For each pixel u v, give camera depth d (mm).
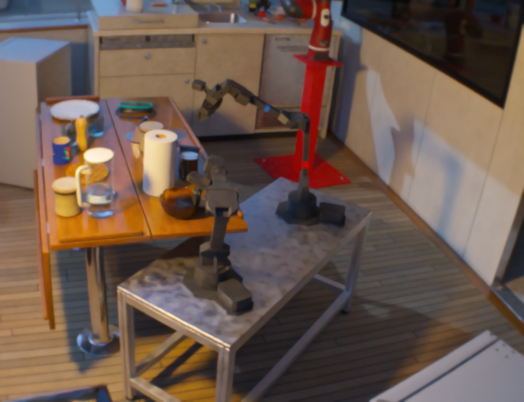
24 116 3532
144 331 2777
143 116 3094
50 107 3120
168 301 2080
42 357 2542
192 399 2448
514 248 3729
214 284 2126
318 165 4453
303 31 4366
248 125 4631
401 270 3409
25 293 2903
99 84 4078
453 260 3545
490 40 5556
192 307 2066
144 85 4195
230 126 4585
